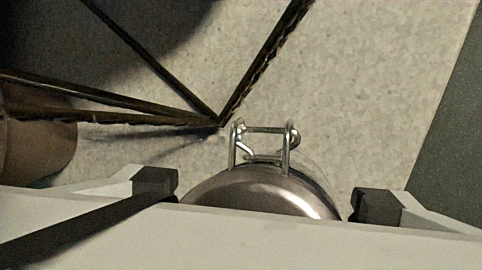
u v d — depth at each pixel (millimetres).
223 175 95
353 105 212
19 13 323
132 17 274
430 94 196
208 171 250
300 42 224
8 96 231
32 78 200
